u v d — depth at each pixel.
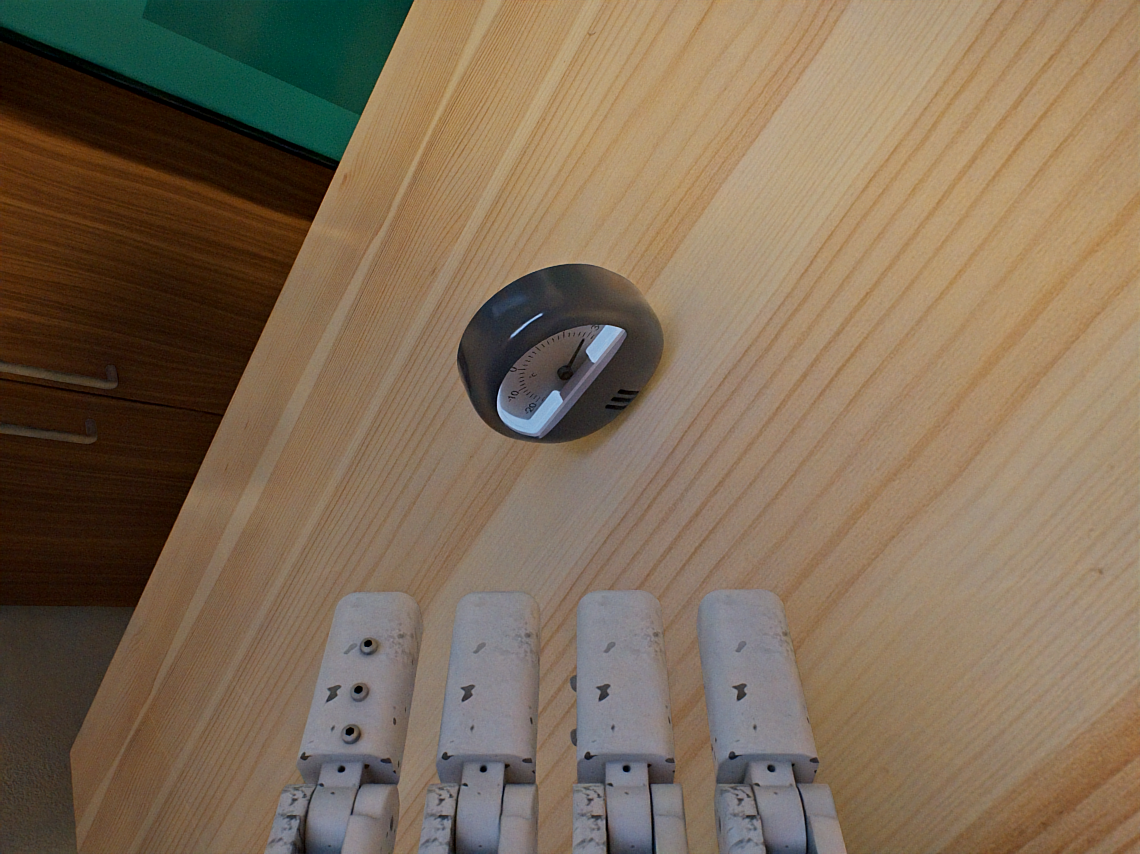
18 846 0.976
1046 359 0.199
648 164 0.312
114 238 0.917
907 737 0.209
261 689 0.479
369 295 0.459
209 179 0.926
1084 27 0.205
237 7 0.543
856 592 0.225
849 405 0.235
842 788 0.219
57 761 1.077
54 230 0.884
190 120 0.880
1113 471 0.186
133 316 0.981
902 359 0.226
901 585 0.216
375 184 0.475
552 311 0.249
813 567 0.236
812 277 0.251
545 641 0.312
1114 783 0.176
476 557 0.351
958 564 0.207
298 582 0.467
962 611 0.204
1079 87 0.204
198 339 1.037
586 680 0.125
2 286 0.894
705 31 0.301
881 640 0.218
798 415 0.247
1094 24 0.204
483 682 0.124
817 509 0.238
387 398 0.426
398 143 0.462
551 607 0.312
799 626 0.236
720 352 0.272
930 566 0.212
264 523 0.512
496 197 0.383
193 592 0.581
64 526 1.113
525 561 0.327
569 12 0.364
